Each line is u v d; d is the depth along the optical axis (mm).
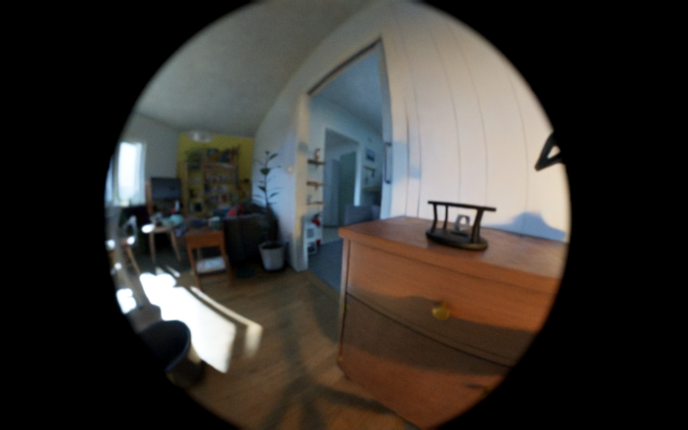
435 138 416
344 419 214
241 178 3269
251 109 1910
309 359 506
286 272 1391
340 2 344
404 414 154
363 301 268
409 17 258
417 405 138
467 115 302
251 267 1352
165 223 973
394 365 204
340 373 436
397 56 413
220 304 750
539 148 138
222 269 980
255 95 1550
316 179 2084
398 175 551
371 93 1658
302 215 1381
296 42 759
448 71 287
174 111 1130
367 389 268
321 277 1353
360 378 290
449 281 146
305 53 927
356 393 331
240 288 999
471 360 96
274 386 327
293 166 1279
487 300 103
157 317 370
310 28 606
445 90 329
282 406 244
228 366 348
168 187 1667
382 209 683
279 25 518
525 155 184
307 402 281
